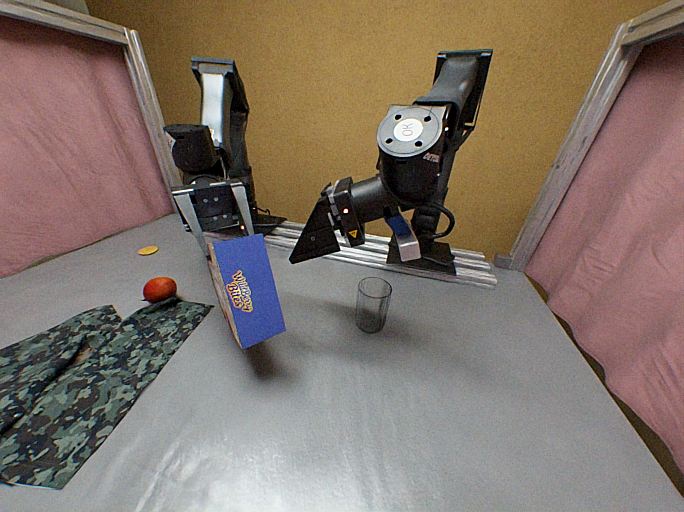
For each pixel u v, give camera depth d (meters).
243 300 0.299
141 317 0.472
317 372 0.402
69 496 0.261
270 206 1.417
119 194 0.776
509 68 0.873
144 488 0.270
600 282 0.472
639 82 0.456
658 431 0.345
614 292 0.429
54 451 0.292
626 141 0.472
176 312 0.498
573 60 0.823
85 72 0.646
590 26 0.777
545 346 0.476
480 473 0.297
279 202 1.389
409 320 0.517
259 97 1.138
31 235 0.614
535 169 1.001
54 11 0.543
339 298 0.567
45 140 0.601
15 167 0.560
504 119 0.947
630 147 0.463
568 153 0.553
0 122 0.527
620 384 0.389
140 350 0.417
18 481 0.266
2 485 0.266
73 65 0.621
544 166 0.989
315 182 1.274
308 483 0.281
